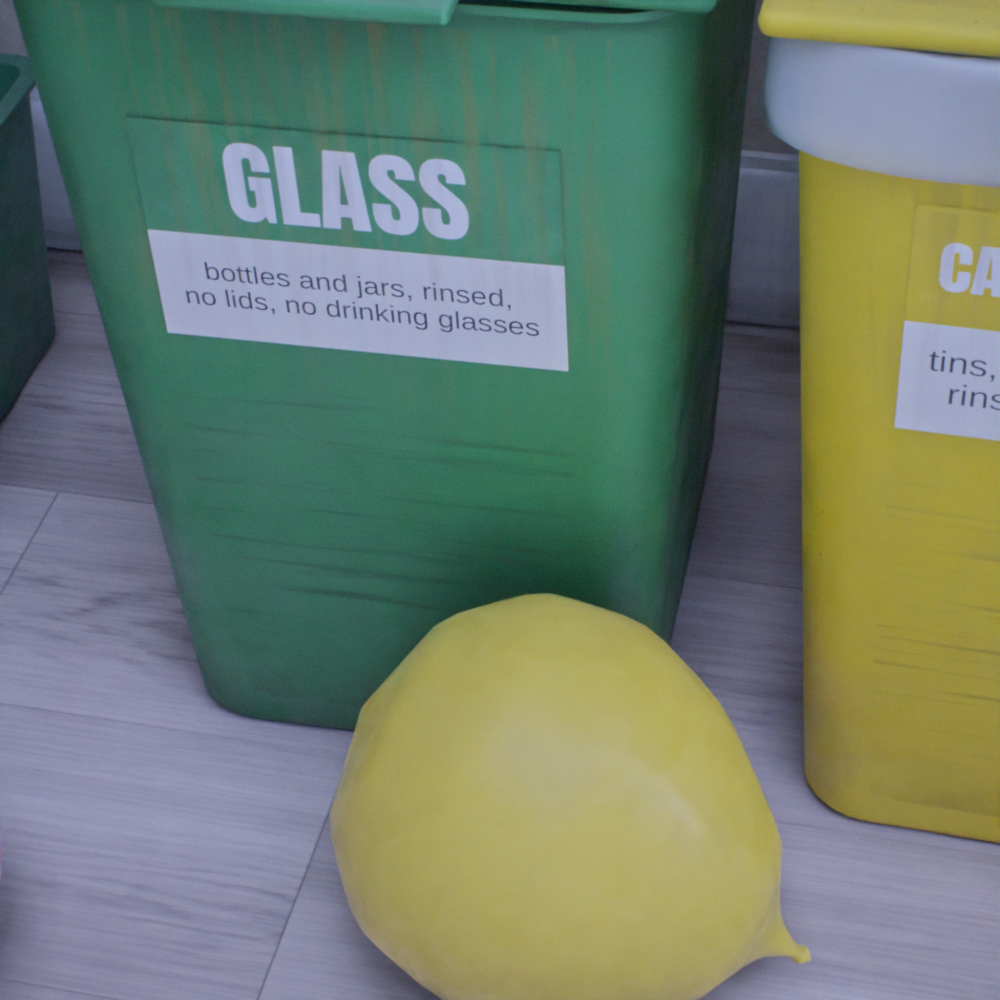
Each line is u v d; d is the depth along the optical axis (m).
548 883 0.962
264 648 1.193
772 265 1.454
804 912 1.126
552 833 0.960
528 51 0.898
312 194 0.970
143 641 1.290
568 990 0.994
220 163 0.969
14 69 1.394
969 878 1.138
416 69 0.915
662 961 0.998
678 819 0.981
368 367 1.035
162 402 1.079
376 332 1.018
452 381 1.031
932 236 0.898
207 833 1.180
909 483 0.994
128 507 1.379
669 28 0.889
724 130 1.115
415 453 1.068
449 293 0.993
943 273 0.910
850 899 1.131
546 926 0.970
